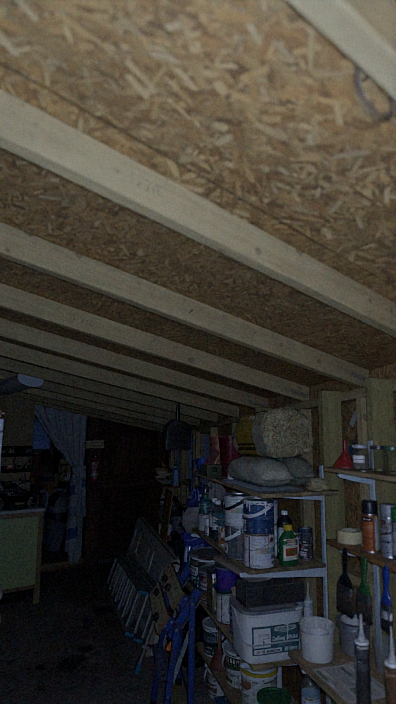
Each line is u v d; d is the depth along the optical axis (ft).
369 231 3.997
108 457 21.408
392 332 5.280
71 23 2.516
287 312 6.094
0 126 3.017
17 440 17.872
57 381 12.928
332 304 4.799
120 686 10.590
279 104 2.835
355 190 3.503
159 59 2.657
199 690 10.453
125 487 21.577
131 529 21.548
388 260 4.411
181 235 4.589
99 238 4.925
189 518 10.732
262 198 3.791
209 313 6.274
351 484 8.346
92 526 20.345
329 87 2.656
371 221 3.852
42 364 10.853
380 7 2.027
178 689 9.763
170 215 3.684
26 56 2.777
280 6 2.248
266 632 7.175
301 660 6.146
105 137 3.376
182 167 3.571
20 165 3.873
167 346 8.165
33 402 18.404
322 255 4.523
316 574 7.781
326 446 8.155
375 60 2.089
